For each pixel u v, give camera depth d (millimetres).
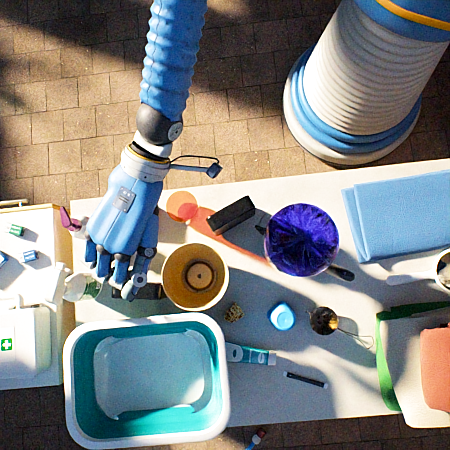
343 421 1718
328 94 1506
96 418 970
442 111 1874
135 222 723
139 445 905
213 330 929
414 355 890
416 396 884
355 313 1028
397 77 1265
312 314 1016
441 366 828
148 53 620
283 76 1951
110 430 943
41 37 2069
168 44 597
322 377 1012
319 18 1980
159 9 580
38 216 1100
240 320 1045
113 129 1973
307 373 1015
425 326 890
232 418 1013
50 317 1059
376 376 1003
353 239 1043
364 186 1048
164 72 620
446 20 970
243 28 2000
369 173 1075
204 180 1906
